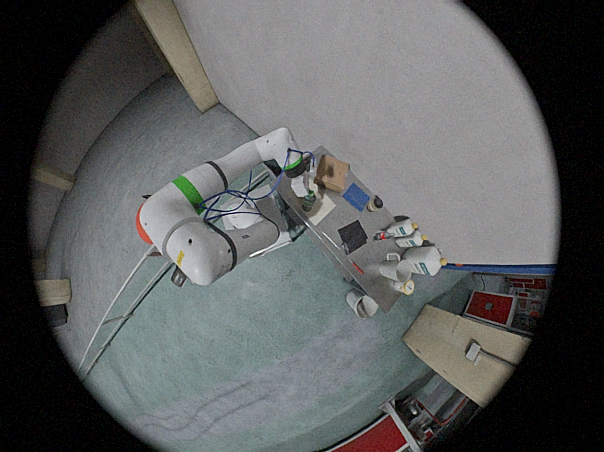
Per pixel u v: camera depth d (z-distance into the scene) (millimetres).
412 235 646
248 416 893
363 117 580
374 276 742
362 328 1338
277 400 1029
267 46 571
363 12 181
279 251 1605
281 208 1739
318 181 844
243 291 1478
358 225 815
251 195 884
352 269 757
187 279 1327
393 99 390
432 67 190
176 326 1288
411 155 500
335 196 874
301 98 804
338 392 1057
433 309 1171
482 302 930
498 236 243
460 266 662
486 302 859
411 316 1328
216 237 239
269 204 868
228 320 1371
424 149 424
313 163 482
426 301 1367
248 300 1450
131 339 1088
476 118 175
